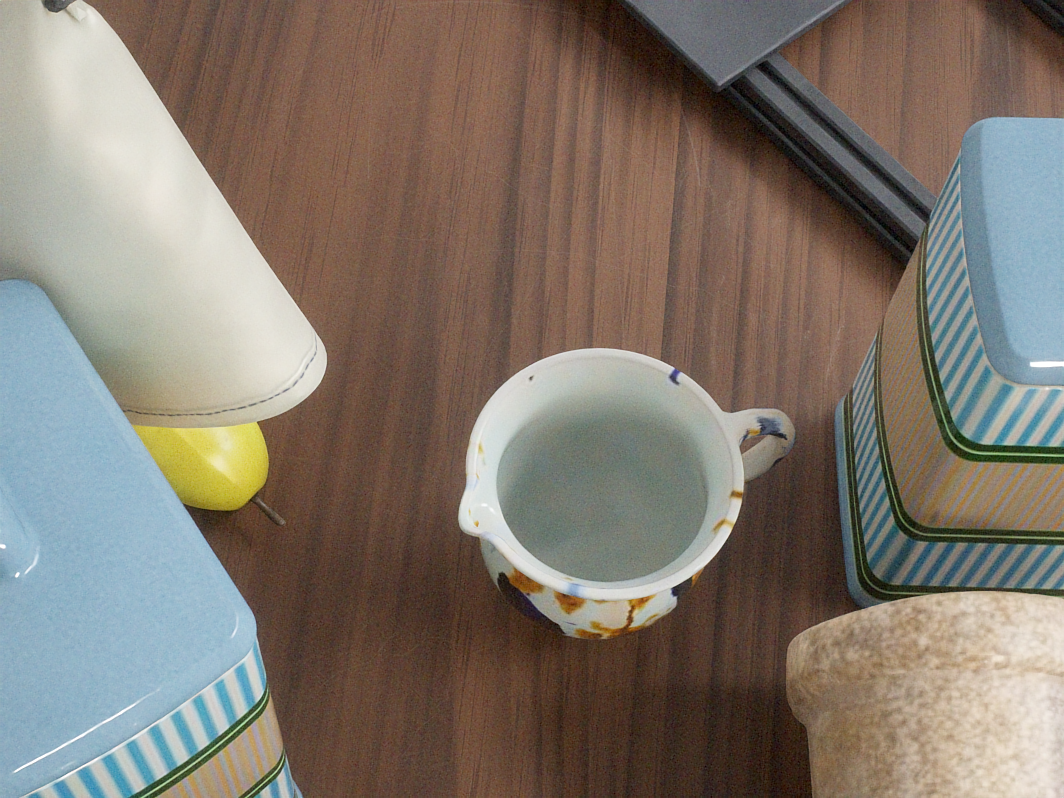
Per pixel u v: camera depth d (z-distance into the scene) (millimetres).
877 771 512
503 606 614
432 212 684
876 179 676
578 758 591
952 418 500
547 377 567
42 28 394
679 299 672
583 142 702
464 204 686
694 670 607
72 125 415
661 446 598
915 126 712
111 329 478
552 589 533
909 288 542
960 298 486
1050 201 476
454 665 604
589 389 575
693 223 687
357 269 671
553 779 588
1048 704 508
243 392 495
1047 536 554
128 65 419
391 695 598
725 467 556
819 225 689
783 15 701
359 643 606
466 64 716
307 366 500
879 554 582
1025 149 485
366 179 689
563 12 730
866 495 592
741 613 616
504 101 709
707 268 678
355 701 596
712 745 595
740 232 686
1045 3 733
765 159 702
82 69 408
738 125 709
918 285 529
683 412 568
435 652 605
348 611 610
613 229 684
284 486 630
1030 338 461
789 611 618
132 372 495
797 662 544
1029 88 723
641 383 571
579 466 618
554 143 701
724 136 706
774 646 612
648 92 714
